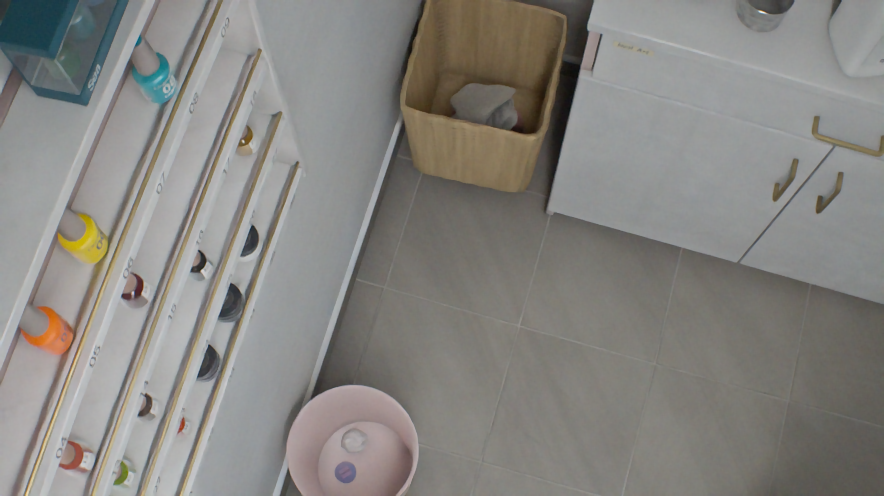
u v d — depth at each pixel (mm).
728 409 2192
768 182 1822
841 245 1973
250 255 1236
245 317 1231
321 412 1994
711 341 2239
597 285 2281
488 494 2140
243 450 1710
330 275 2047
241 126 1008
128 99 858
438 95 2421
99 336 797
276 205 1276
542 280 2285
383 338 2246
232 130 1001
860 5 1381
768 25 1485
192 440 1185
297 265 1745
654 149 1838
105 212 826
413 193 2350
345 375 2221
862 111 1511
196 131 1001
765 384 2208
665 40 1503
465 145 2139
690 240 2179
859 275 2081
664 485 2143
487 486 2146
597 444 2172
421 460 2163
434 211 2337
